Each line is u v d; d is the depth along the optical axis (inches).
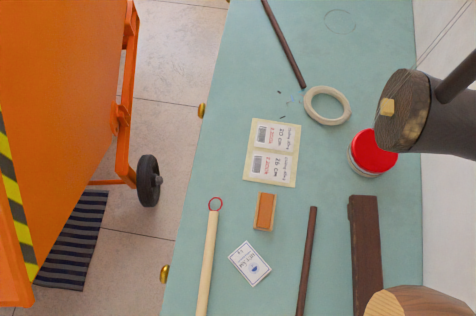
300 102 23.92
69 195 28.65
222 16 65.00
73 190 29.45
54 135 26.39
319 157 22.49
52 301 46.80
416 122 11.22
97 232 50.19
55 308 46.49
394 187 21.86
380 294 12.73
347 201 21.48
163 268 22.23
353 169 22.19
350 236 20.23
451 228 18.00
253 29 26.12
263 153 22.43
